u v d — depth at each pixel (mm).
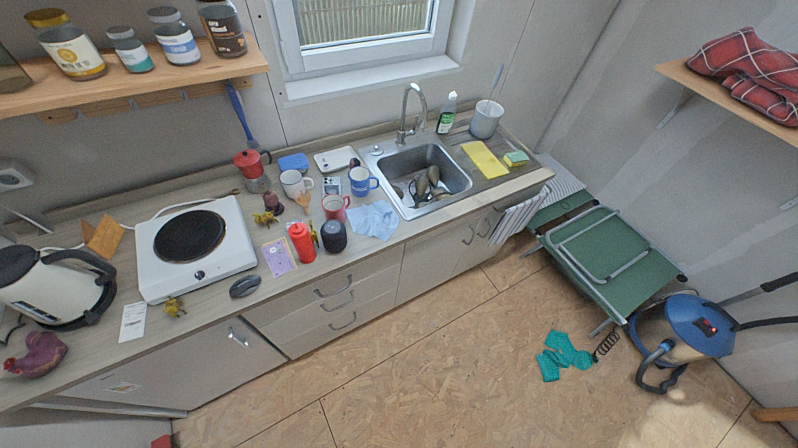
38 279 656
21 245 665
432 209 1127
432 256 1363
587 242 1776
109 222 895
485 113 1359
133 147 919
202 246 857
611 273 1659
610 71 1714
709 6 1278
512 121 1907
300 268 935
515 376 1620
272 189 1117
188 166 1055
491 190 1223
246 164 984
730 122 1354
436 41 1299
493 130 1402
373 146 1304
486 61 1401
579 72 1868
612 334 1798
